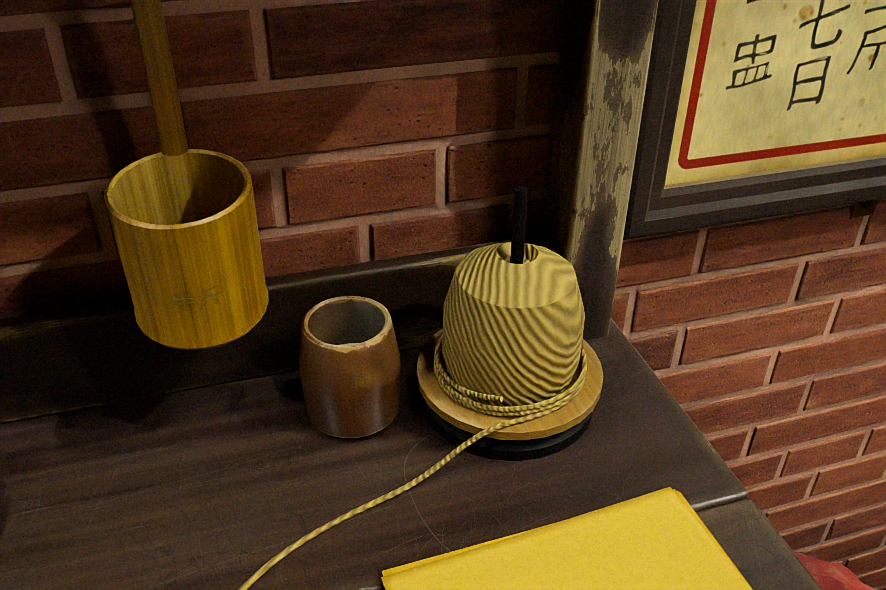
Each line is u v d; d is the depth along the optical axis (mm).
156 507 451
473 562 417
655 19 454
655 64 498
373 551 428
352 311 502
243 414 513
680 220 574
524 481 468
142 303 422
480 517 447
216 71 446
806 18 529
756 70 541
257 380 539
